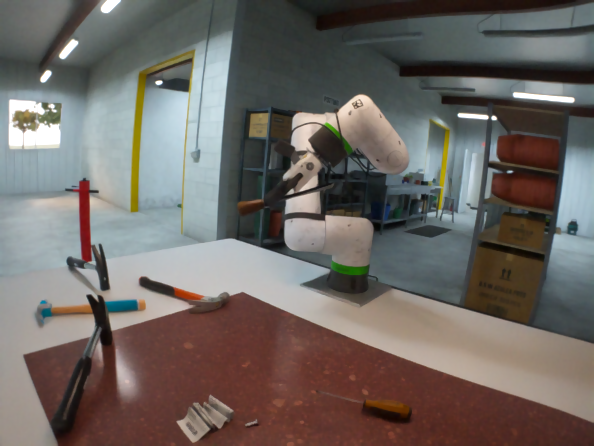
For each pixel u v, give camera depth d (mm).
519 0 3066
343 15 4656
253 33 4167
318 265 1521
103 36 5667
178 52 4792
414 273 4118
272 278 1302
